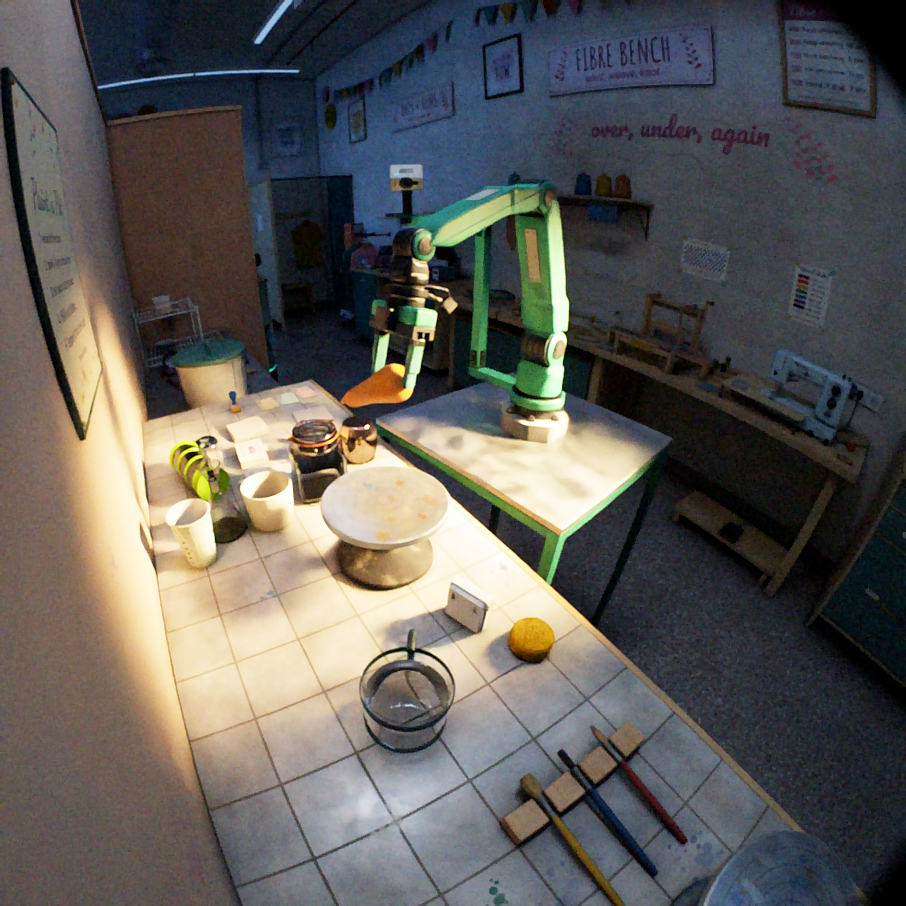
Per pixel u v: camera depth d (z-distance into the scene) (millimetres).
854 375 1254
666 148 1729
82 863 140
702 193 1674
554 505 803
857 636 1094
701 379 1780
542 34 1968
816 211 1149
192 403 1539
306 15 2834
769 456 1820
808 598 1483
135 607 506
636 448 967
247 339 2705
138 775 276
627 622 1597
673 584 1729
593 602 1711
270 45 3490
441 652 598
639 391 2561
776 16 744
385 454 1067
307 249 6191
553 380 949
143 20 1949
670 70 1421
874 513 1117
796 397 1473
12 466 252
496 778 435
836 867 153
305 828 398
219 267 2397
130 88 3905
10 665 172
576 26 1731
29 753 152
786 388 1633
